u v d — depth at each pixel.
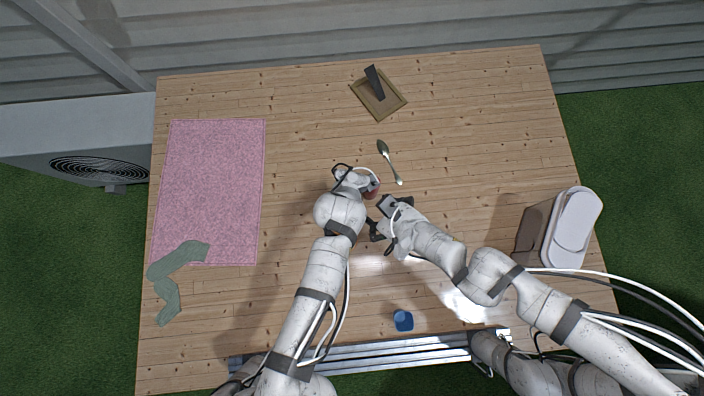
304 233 1.072
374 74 1.141
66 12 1.054
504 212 1.091
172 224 1.077
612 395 0.443
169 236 1.066
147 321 1.001
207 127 1.170
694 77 2.020
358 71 1.236
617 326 0.355
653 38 1.559
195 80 1.226
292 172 1.129
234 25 1.204
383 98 1.188
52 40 1.185
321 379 0.396
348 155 1.145
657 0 1.297
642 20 1.415
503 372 0.741
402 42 1.395
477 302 0.483
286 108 1.194
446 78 1.227
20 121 1.310
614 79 1.942
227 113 1.189
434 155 1.145
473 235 1.070
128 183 1.787
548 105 1.197
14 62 1.279
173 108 1.194
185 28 1.194
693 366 0.309
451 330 0.994
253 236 1.066
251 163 1.133
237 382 0.709
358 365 0.938
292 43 1.335
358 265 1.045
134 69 1.388
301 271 1.040
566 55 1.632
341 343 0.978
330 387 0.392
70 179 1.622
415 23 1.293
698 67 1.892
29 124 1.306
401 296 1.020
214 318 1.003
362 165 1.135
